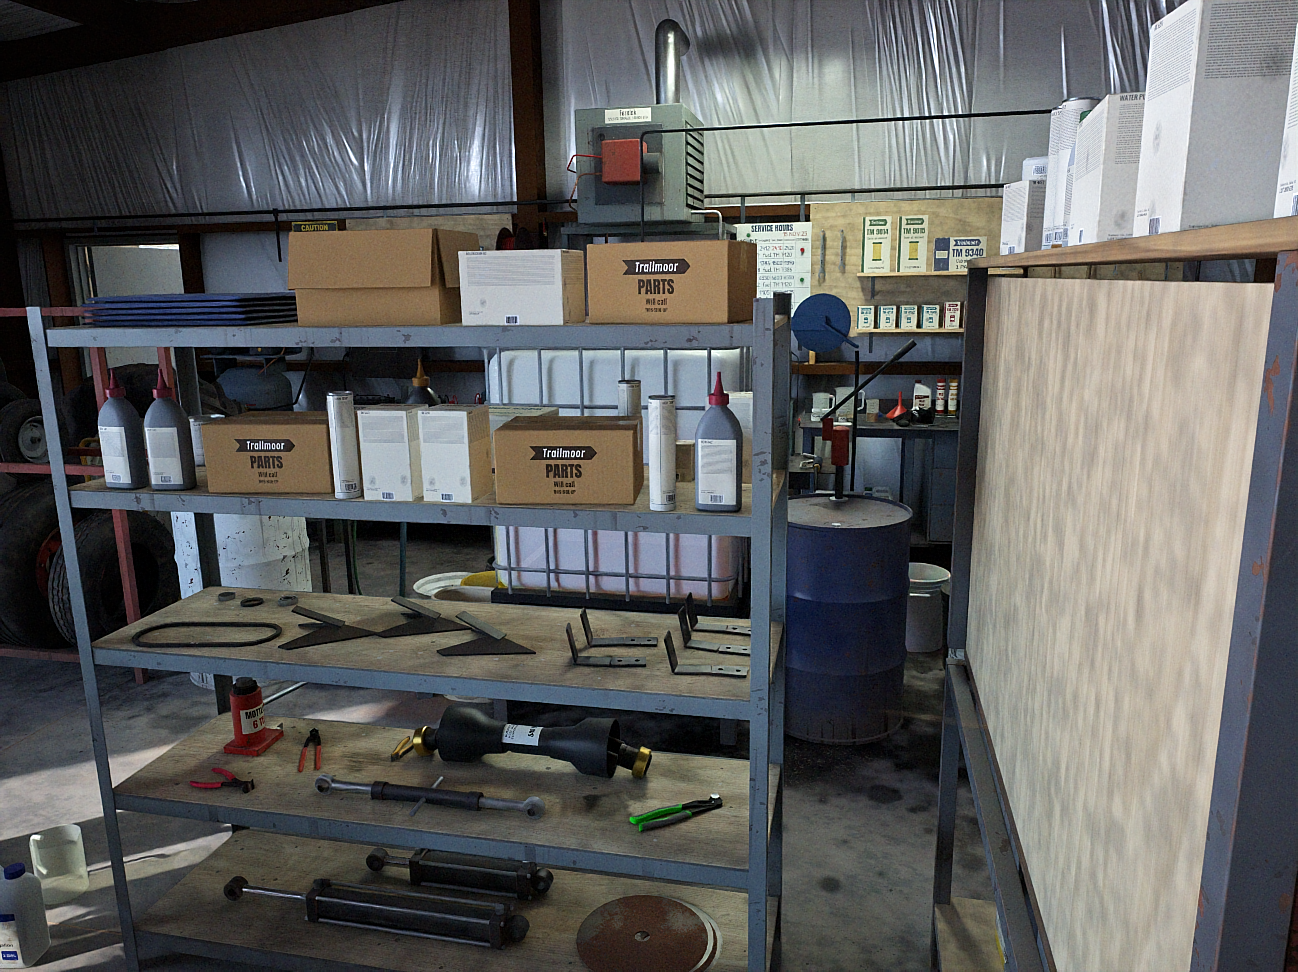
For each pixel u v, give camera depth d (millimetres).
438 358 6990
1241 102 802
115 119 7123
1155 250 769
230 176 7013
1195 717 765
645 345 1857
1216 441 739
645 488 2153
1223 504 722
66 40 6856
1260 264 5585
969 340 2124
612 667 2156
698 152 5636
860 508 3824
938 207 5782
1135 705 925
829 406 6179
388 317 2027
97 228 7127
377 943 2434
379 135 6696
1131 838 924
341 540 6617
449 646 2296
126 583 4231
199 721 3955
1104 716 1035
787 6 5935
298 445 2136
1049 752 1307
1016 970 1290
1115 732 991
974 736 1933
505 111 6455
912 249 5662
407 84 6572
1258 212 818
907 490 5626
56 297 7400
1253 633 564
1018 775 1534
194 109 6965
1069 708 1198
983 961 2222
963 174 5931
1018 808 1525
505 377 3590
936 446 5535
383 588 5634
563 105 6378
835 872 2885
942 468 5564
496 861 2645
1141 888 889
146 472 2252
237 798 2382
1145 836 882
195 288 7174
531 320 1920
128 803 2403
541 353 3583
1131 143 977
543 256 1886
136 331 2106
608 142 5069
